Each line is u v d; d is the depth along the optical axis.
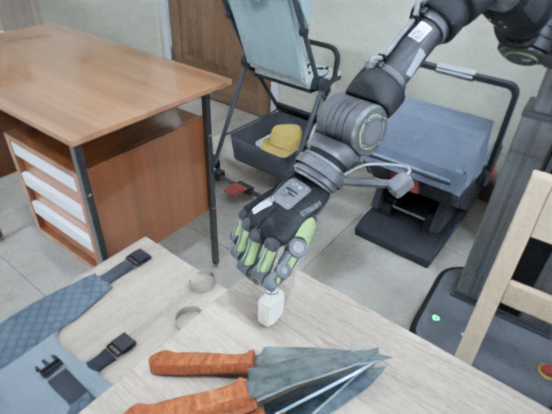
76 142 0.938
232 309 0.585
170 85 1.213
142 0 2.913
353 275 1.700
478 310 0.796
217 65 2.906
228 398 0.427
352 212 2.041
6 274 1.626
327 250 1.814
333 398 0.481
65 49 1.435
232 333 0.553
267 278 0.478
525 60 0.783
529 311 0.752
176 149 1.307
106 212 1.177
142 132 1.253
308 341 0.548
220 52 2.831
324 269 1.721
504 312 1.232
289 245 0.491
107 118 1.024
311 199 0.506
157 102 1.113
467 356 0.840
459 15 0.537
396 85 0.517
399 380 0.509
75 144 0.938
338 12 2.207
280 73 1.869
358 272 1.715
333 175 0.508
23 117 1.014
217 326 0.561
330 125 0.524
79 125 0.988
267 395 0.453
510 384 1.066
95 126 0.987
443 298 1.289
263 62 1.857
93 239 1.176
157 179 1.288
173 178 1.343
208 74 1.298
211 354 0.499
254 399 0.446
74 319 0.912
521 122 0.986
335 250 1.816
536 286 1.143
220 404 0.425
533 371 1.099
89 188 1.080
